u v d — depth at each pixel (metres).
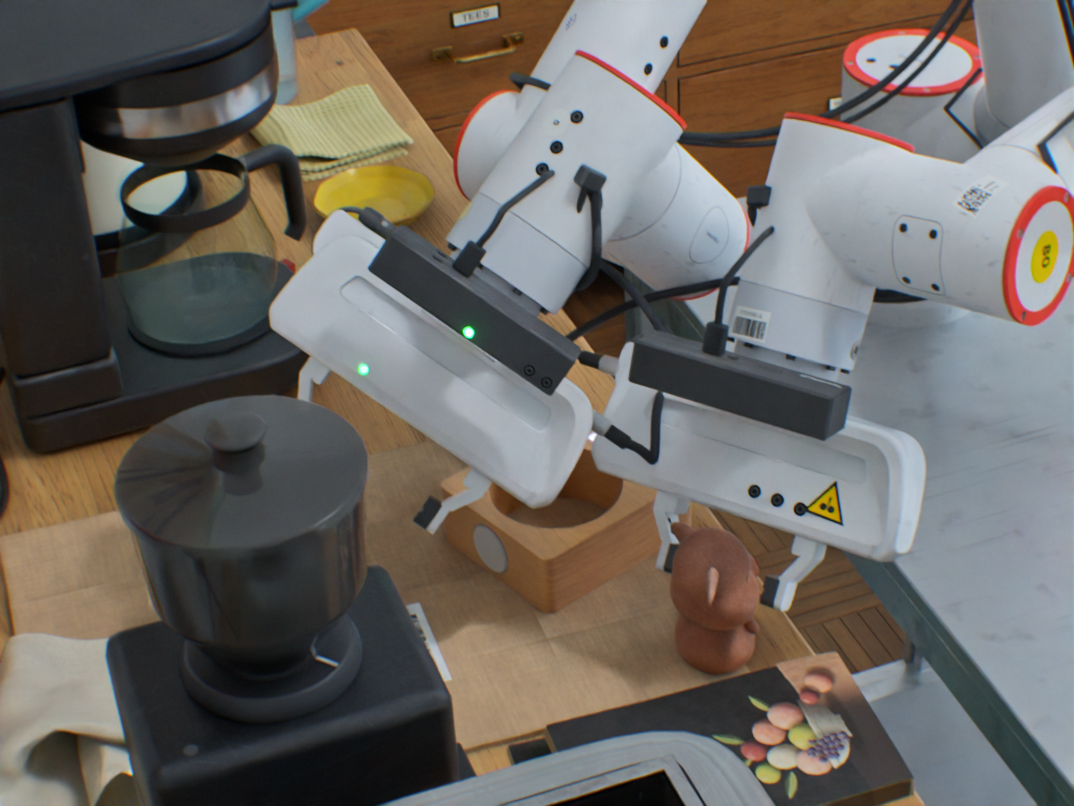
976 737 2.097
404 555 1.347
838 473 1.203
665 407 1.251
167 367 1.478
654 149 1.206
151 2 1.394
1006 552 1.499
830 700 1.156
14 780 1.152
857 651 2.578
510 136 1.341
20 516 1.402
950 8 1.380
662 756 0.930
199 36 1.346
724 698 1.160
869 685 2.312
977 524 1.526
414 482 1.409
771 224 1.207
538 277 1.196
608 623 1.285
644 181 1.215
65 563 1.352
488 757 1.200
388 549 1.352
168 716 0.972
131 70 1.323
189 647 0.991
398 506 1.389
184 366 1.478
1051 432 1.614
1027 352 1.705
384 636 1.013
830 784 1.107
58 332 1.401
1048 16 1.454
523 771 0.927
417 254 1.144
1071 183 1.162
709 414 1.239
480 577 1.326
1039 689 1.381
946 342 1.722
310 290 1.210
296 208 1.544
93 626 1.300
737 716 1.149
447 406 1.215
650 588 1.310
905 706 2.139
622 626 1.282
